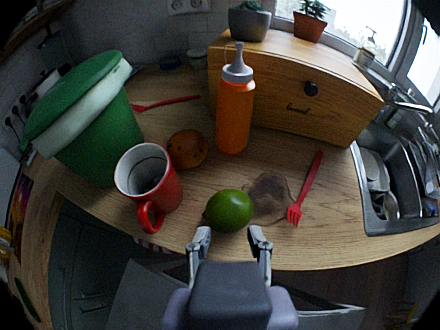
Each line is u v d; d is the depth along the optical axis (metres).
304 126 0.305
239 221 0.189
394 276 0.632
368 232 0.210
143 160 0.219
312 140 0.331
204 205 0.252
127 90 0.438
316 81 0.212
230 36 0.252
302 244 0.217
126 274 0.214
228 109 0.211
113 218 0.229
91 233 0.411
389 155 0.441
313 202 0.254
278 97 0.264
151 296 0.198
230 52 0.209
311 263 0.198
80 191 0.249
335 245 0.210
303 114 0.280
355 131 0.267
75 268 0.291
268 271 0.078
